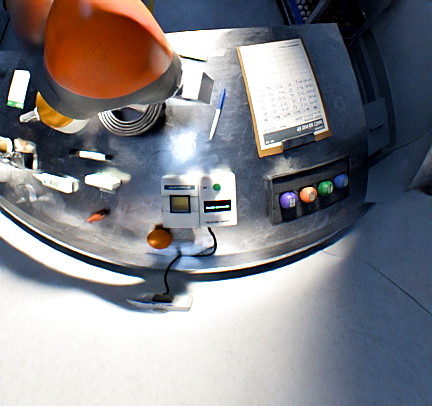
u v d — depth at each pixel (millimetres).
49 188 419
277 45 571
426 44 499
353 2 1353
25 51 187
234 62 565
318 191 339
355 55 1394
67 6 139
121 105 199
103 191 422
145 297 103
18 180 421
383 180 411
